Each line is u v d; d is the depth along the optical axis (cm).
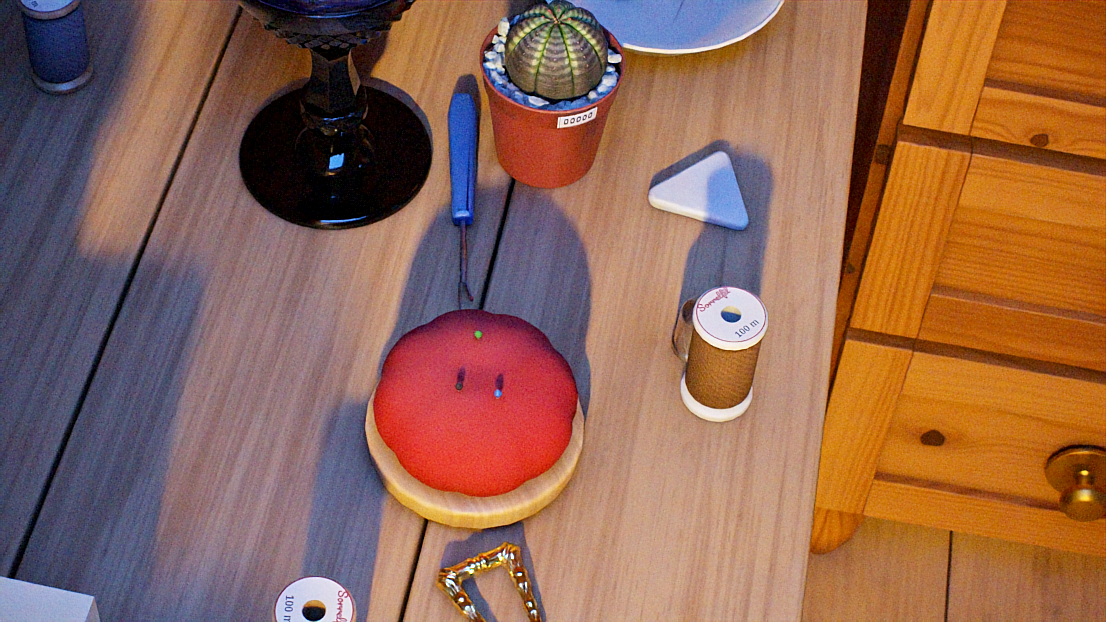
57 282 72.9
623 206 76.1
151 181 76.2
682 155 77.9
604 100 72.8
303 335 71.6
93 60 80.4
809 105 79.9
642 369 71.1
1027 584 152.8
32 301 72.3
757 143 78.4
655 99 79.8
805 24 83.0
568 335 72.0
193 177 76.4
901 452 137.6
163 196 76.1
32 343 71.0
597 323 72.4
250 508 66.8
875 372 130.4
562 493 67.6
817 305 73.2
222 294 72.7
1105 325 122.6
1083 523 138.3
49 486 67.7
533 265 74.0
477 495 65.2
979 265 122.0
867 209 122.4
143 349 71.0
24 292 72.5
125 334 71.4
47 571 65.0
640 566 65.8
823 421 69.9
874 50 132.5
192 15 82.2
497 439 64.1
